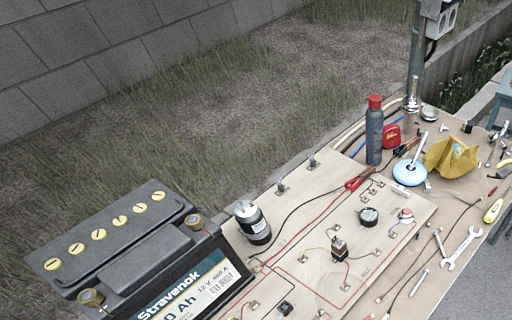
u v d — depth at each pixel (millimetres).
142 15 1772
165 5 1830
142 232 439
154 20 1827
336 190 765
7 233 1380
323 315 604
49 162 1602
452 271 686
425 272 666
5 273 1289
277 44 2282
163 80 1928
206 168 1634
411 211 722
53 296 1248
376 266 664
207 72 1968
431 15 773
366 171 777
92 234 437
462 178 830
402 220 726
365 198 751
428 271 666
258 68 2108
